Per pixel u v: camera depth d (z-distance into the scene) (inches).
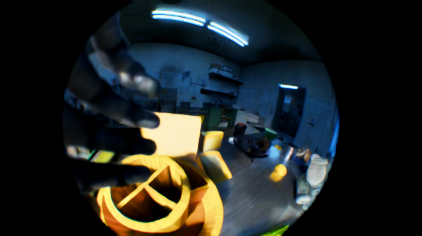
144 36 47.49
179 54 81.49
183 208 2.17
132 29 29.73
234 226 3.40
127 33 31.85
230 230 3.03
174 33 52.98
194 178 6.90
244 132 91.41
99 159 5.74
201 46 79.80
